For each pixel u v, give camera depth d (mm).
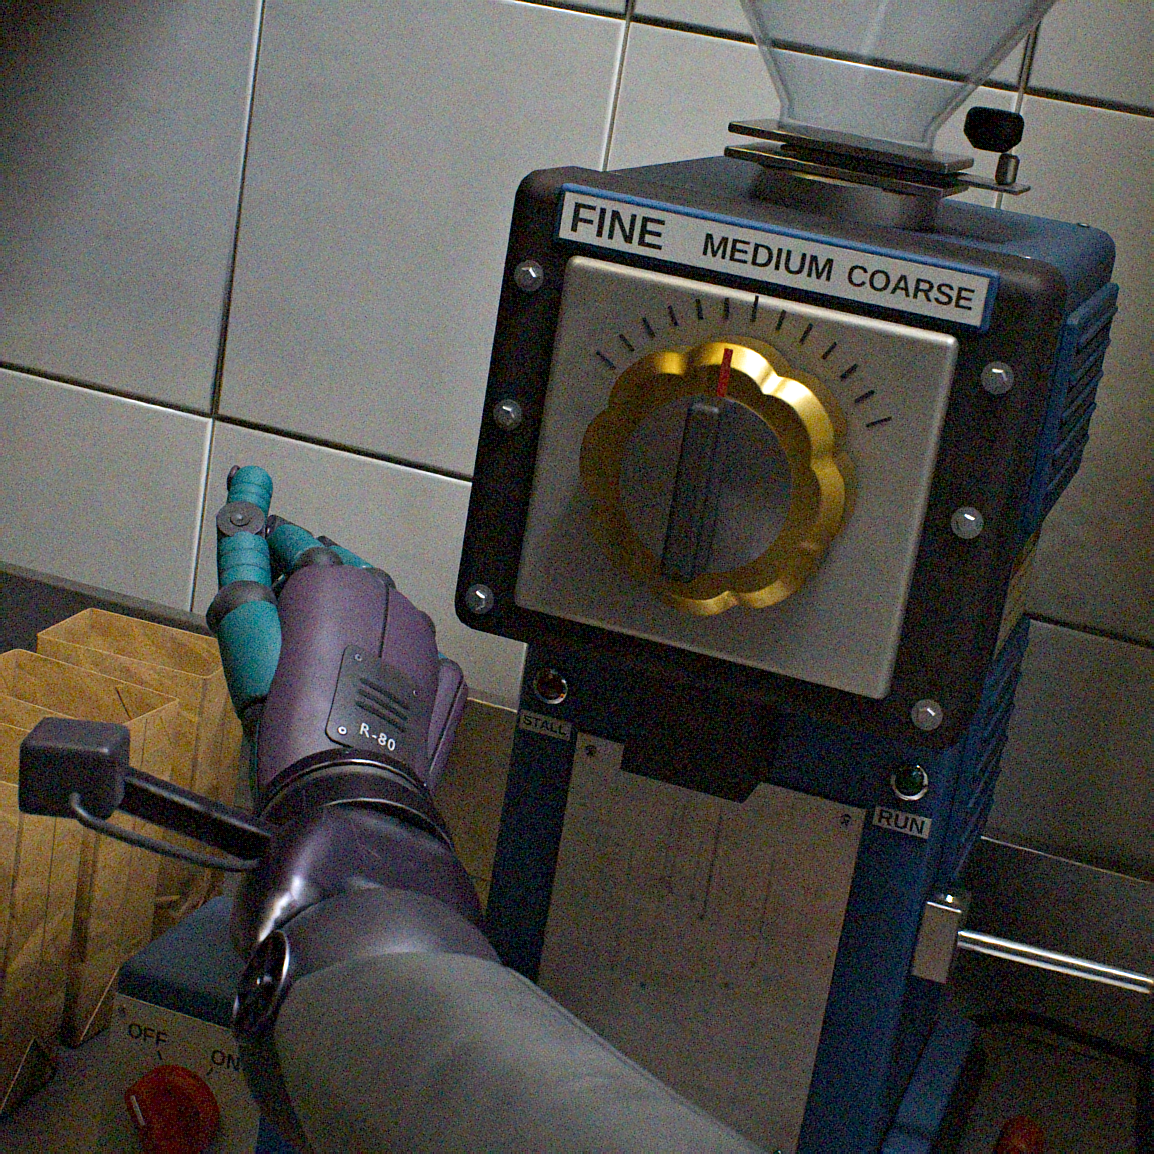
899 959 872
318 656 725
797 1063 891
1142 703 1118
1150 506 1097
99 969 983
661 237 764
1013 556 831
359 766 685
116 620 1088
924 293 741
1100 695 1123
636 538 754
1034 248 832
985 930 1144
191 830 640
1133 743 1123
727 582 748
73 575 1290
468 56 1158
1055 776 1138
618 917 902
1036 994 1143
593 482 755
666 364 742
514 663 1218
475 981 547
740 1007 894
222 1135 848
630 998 908
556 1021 522
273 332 1222
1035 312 734
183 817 636
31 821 882
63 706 1015
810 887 875
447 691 769
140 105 1220
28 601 1279
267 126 1199
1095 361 922
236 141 1207
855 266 746
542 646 815
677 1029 904
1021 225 912
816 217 780
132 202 1233
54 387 1270
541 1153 452
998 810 1151
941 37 1084
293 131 1195
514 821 911
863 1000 880
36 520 1291
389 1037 533
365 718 717
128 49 1215
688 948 896
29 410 1278
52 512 1286
